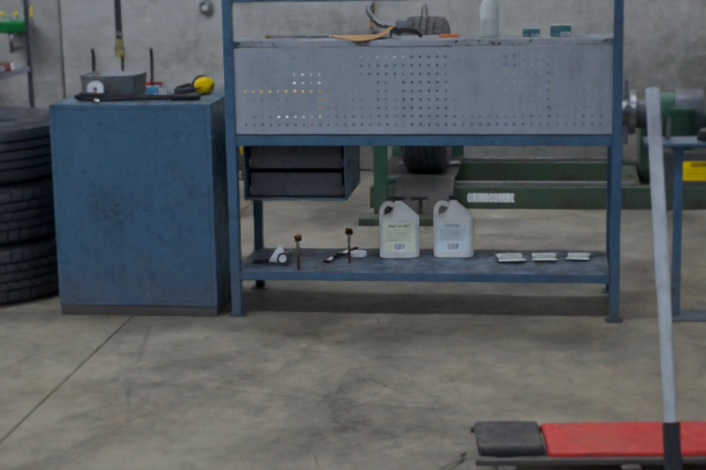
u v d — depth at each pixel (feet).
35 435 18.637
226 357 21.793
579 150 36.771
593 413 19.053
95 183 23.832
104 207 23.891
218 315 24.111
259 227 25.625
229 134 23.415
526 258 24.337
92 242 24.029
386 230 24.459
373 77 22.997
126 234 23.933
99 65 37.852
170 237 23.852
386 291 25.442
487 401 19.601
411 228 24.441
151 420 19.112
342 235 29.979
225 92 23.294
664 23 35.934
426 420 18.910
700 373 20.612
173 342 22.620
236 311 23.961
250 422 18.963
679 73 36.117
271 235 30.109
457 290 25.417
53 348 22.425
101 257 24.059
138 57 37.687
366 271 23.658
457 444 18.033
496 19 23.048
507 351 21.821
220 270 24.179
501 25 36.420
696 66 36.036
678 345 21.957
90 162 23.775
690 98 32.092
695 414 18.941
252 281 26.325
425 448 17.918
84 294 24.217
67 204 23.958
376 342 22.411
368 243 29.200
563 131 22.798
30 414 19.478
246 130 23.404
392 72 22.946
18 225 24.762
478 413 19.137
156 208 23.787
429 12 36.574
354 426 18.739
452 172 33.357
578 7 36.111
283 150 23.848
